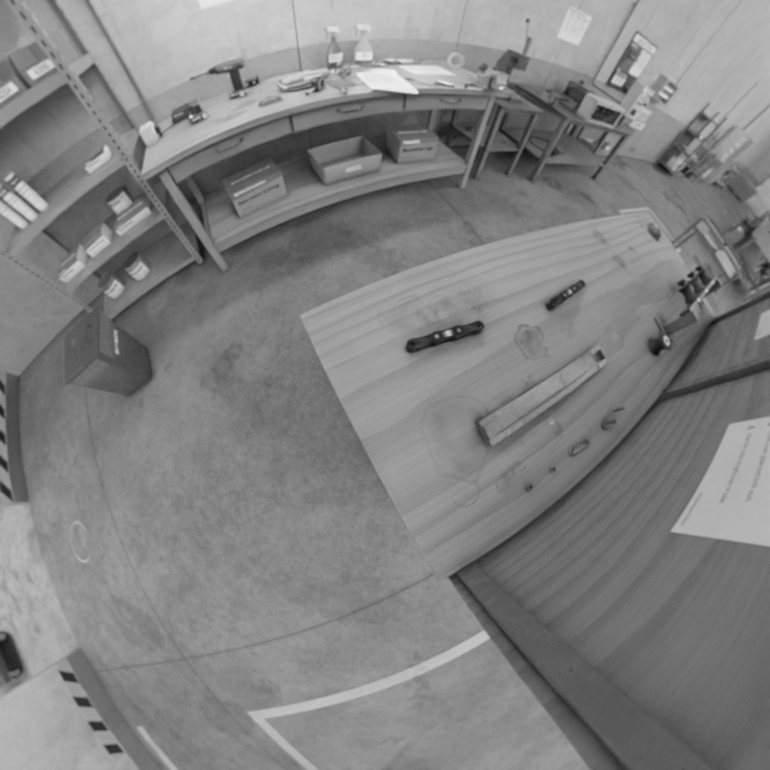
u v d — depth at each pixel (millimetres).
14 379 1149
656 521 279
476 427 548
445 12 715
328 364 554
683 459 339
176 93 676
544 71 1217
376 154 1409
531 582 358
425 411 548
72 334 856
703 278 629
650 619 154
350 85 821
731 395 336
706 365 539
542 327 612
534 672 188
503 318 607
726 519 170
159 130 661
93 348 853
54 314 1193
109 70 381
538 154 1744
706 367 530
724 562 133
